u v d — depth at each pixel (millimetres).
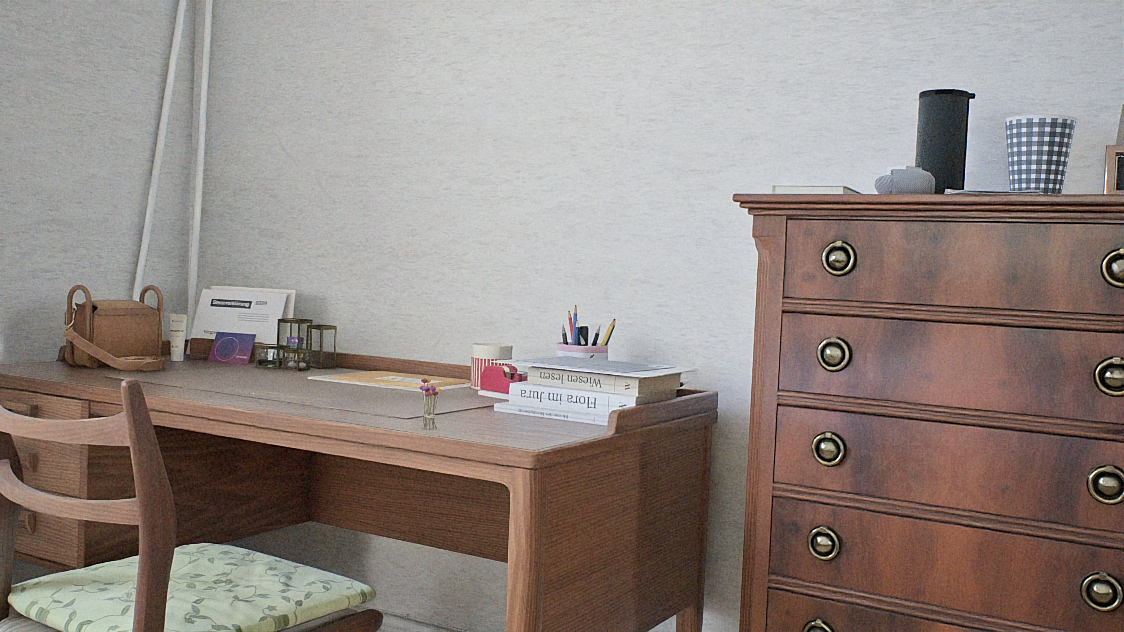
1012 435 1409
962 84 1850
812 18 1982
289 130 2658
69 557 1996
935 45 1872
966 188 1849
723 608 2090
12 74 2409
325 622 1683
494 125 2346
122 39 2642
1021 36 1801
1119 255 1341
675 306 2132
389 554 2516
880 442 1496
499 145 2340
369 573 2548
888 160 1916
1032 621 1400
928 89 1879
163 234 2777
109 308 2260
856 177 1945
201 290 2828
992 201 1394
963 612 1444
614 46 2193
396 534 2337
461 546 2248
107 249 2640
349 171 2561
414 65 2456
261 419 1726
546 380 1853
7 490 1545
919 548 1472
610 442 1643
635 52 2168
